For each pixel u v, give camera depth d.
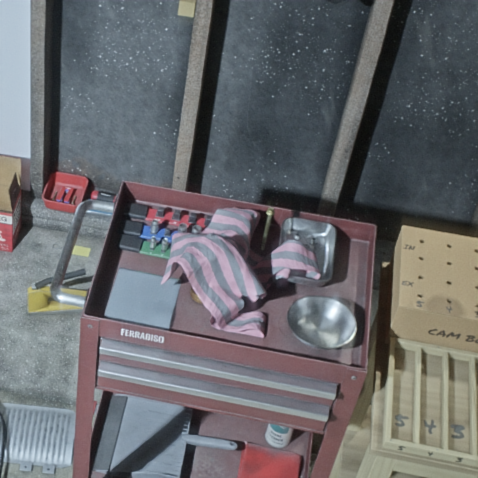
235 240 2.199
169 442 2.778
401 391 2.114
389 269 2.338
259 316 2.157
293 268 2.182
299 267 2.184
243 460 2.736
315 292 2.227
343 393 2.088
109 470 2.705
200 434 2.802
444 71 2.688
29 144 3.091
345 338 2.117
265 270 2.205
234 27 2.735
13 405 3.017
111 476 2.709
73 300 2.156
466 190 2.933
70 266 3.118
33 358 2.972
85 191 3.216
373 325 2.453
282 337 2.143
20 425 2.944
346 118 2.748
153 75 2.895
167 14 2.752
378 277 3.051
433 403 2.097
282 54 2.760
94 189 3.223
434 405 2.093
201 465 2.738
